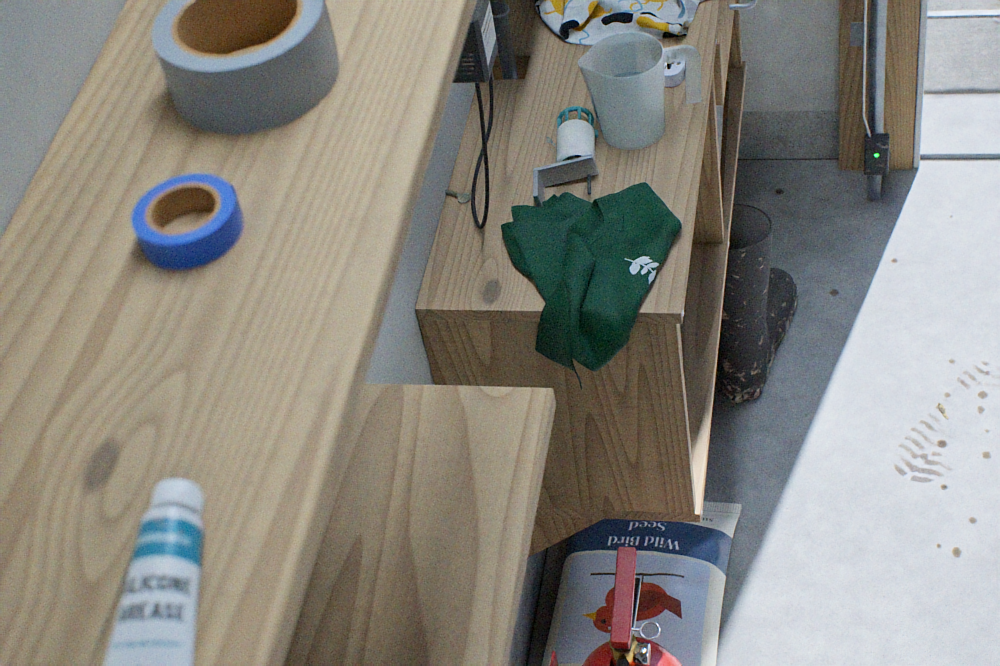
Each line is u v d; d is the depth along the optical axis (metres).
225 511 0.785
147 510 0.793
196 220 0.939
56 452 0.828
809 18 2.971
